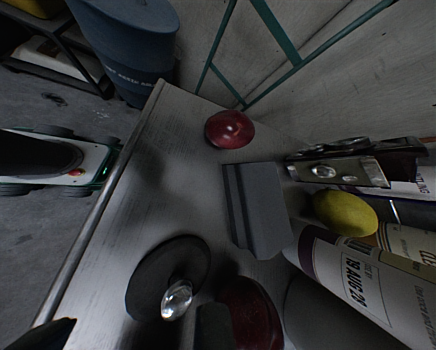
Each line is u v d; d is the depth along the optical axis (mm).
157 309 73
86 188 449
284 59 697
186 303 66
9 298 482
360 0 427
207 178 121
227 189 122
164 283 77
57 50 622
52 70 668
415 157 91
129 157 92
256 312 73
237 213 112
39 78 684
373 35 362
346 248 106
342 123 363
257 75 820
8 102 606
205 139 131
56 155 333
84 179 407
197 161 120
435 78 246
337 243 113
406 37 300
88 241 70
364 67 357
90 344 63
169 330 79
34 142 285
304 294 126
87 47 749
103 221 76
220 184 126
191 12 536
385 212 240
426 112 243
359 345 88
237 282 91
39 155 289
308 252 119
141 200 89
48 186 603
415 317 68
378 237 168
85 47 750
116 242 77
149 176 96
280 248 101
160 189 97
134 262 79
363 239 177
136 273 74
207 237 106
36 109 648
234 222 112
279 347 70
